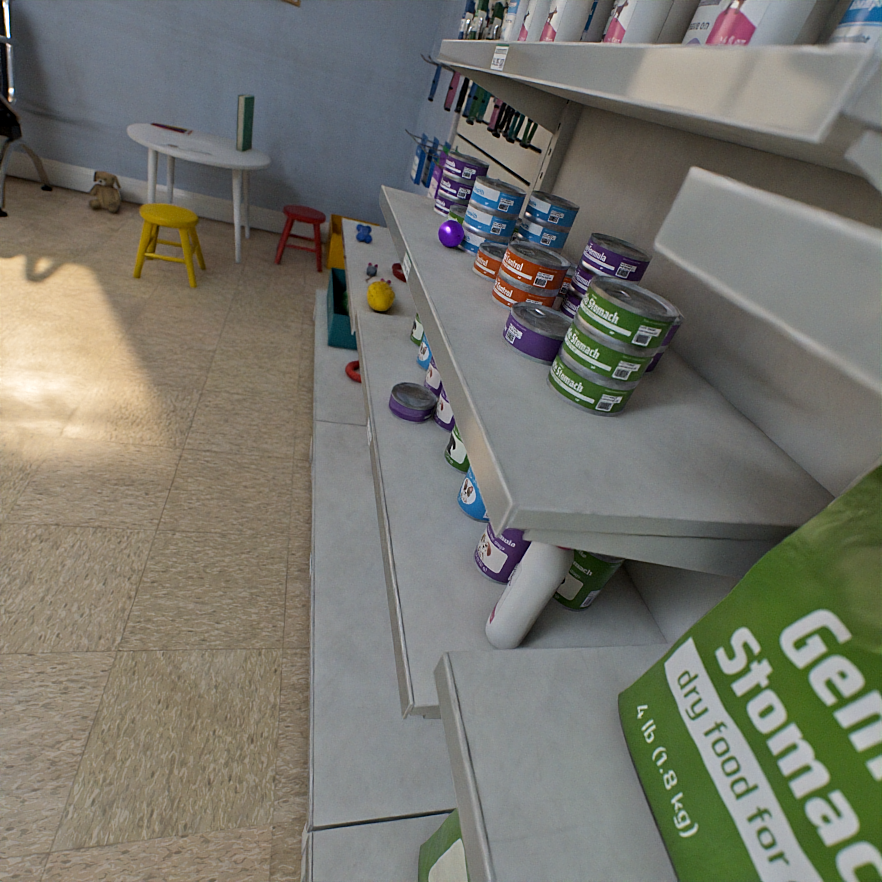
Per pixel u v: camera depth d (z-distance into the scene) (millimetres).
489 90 1018
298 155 2842
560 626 655
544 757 397
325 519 1169
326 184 2961
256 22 2459
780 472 507
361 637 958
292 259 2785
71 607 990
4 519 1100
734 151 662
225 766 852
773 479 491
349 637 951
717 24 410
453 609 632
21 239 2132
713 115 290
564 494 379
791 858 281
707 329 674
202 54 2497
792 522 436
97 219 2510
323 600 999
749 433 565
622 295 470
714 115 290
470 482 753
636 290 501
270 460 1476
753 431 572
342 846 698
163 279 2191
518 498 360
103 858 725
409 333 1241
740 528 420
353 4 2482
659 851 366
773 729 299
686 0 603
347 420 1498
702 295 689
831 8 451
